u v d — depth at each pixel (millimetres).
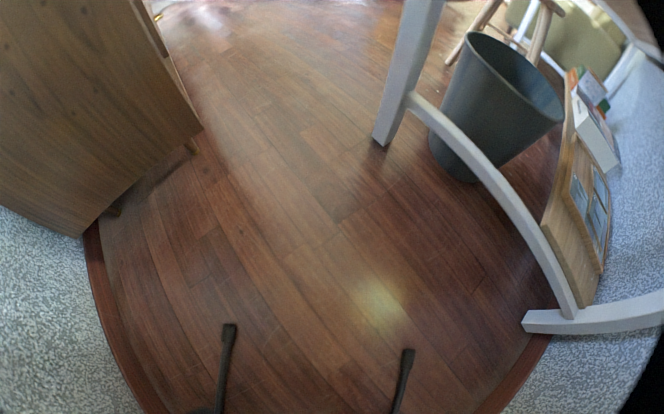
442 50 667
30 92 87
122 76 192
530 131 212
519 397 144
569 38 355
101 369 184
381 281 358
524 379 169
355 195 429
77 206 254
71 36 97
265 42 704
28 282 128
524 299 295
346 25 743
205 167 477
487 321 296
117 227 425
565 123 287
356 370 293
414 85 317
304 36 706
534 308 279
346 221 408
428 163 450
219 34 791
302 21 776
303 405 267
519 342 254
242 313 346
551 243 192
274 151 482
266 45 692
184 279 373
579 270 149
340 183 441
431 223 395
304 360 307
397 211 410
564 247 173
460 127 329
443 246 373
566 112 304
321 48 659
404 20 218
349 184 439
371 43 670
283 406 266
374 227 400
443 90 555
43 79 96
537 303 281
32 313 106
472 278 339
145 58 199
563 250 172
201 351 313
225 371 285
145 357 295
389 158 460
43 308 137
